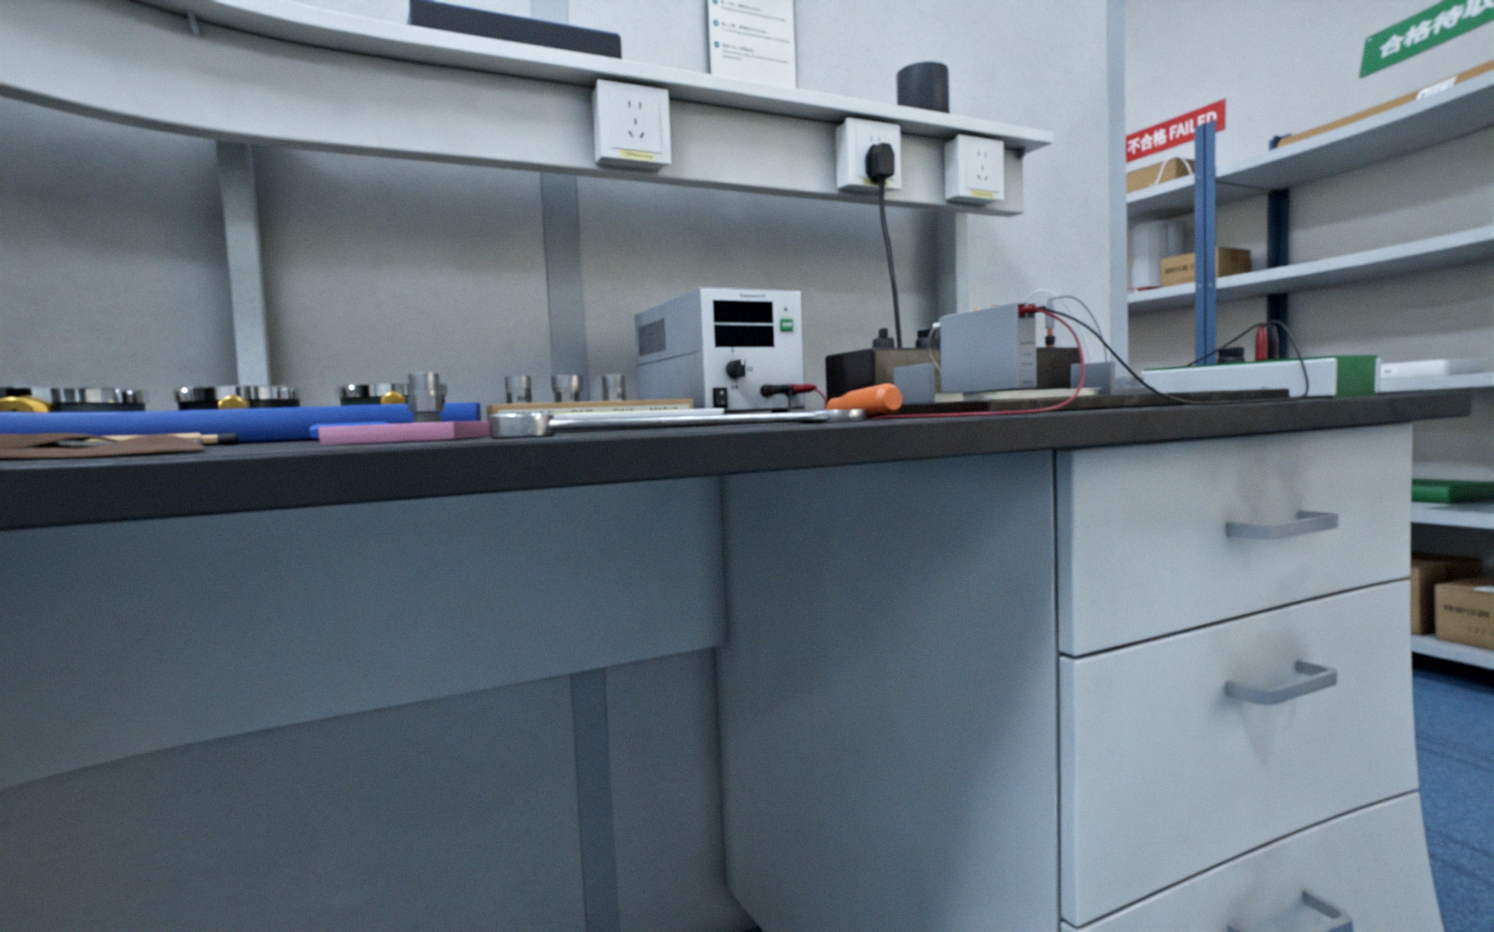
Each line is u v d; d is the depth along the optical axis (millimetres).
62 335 900
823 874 1013
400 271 1047
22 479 313
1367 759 831
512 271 1111
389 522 1007
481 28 879
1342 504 792
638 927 1244
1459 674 2425
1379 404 748
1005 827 712
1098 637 641
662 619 1180
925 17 1407
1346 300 2828
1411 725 864
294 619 964
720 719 1276
